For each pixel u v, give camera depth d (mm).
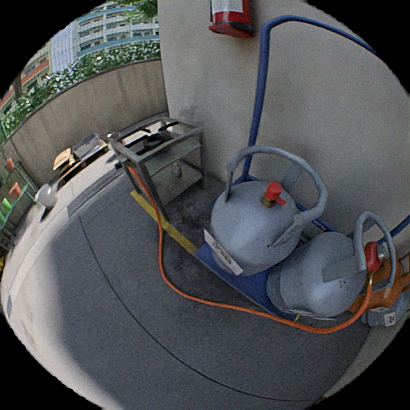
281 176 709
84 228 878
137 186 1017
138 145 802
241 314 573
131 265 735
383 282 115
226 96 587
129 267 727
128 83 1467
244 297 628
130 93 1627
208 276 706
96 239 827
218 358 420
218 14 135
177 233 862
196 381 314
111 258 753
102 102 1384
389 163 202
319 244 325
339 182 466
